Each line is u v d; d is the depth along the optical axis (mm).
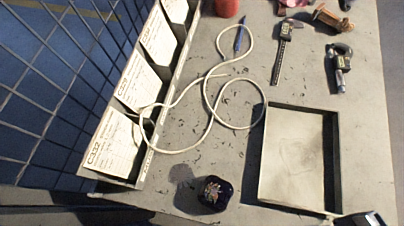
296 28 633
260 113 527
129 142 434
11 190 370
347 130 507
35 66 1712
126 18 1902
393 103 1537
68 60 1731
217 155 488
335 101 537
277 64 579
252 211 441
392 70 1646
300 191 454
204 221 435
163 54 519
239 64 585
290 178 464
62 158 1417
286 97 543
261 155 466
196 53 602
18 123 1520
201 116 526
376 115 520
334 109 528
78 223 557
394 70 1646
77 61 1725
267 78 566
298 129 508
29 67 373
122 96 404
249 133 507
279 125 513
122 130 411
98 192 439
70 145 1451
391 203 443
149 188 462
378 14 1875
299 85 557
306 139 498
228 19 651
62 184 1351
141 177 437
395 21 1840
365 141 496
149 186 464
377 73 567
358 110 526
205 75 573
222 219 436
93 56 1743
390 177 463
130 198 455
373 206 441
